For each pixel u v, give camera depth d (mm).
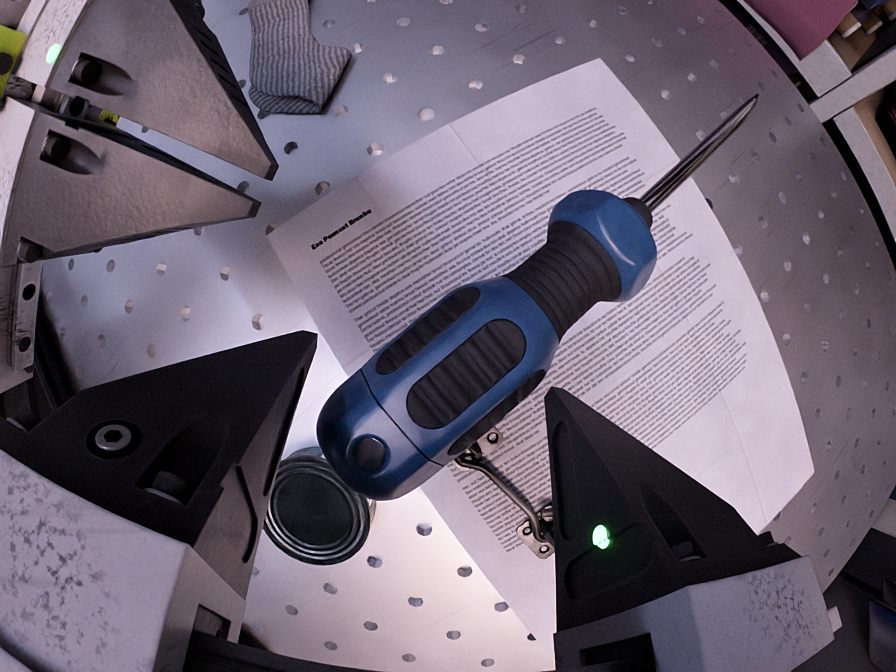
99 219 66
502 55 278
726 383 271
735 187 276
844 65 237
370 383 82
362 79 278
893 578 684
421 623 266
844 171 278
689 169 99
